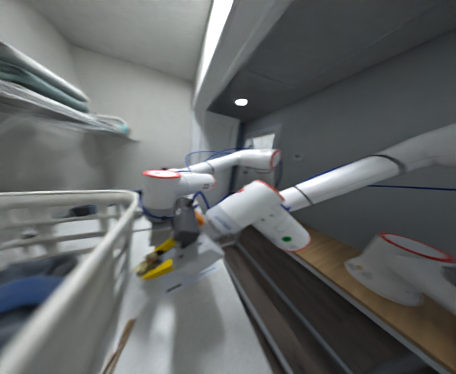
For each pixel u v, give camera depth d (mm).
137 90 1133
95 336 183
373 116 900
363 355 689
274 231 215
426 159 228
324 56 859
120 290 280
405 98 774
